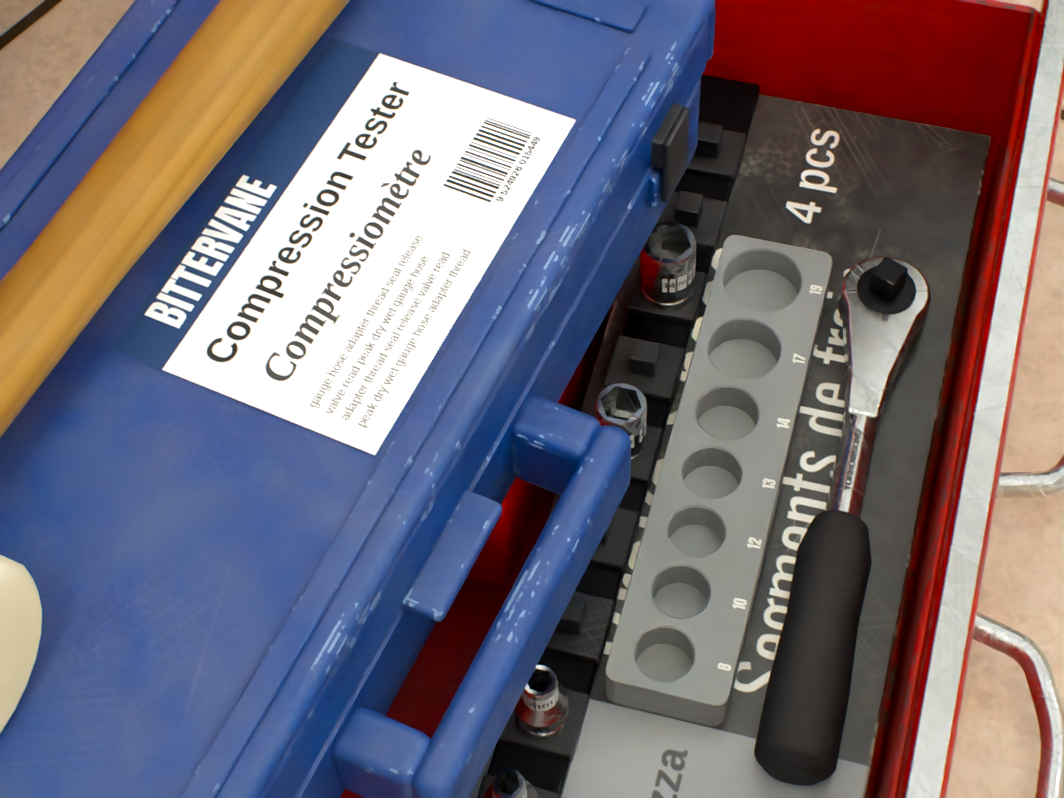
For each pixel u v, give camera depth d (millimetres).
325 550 498
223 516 504
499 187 561
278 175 567
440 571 523
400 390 524
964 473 564
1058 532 694
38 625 466
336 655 484
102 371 531
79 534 503
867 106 751
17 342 494
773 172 721
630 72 583
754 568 612
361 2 605
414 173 565
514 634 522
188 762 467
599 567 625
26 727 473
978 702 659
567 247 551
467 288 542
